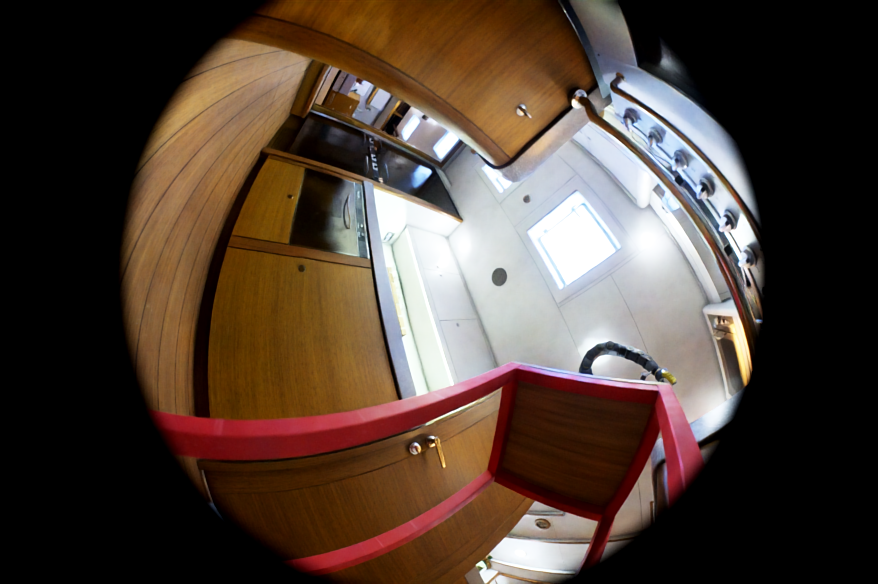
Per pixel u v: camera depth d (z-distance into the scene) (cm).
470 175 233.0
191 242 36.0
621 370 104.1
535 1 15.9
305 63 88.8
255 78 36.9
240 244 66.8
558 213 166.9
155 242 17.0
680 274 80.5
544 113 42.8
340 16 15.1
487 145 49.8
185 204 27.8
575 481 29.5
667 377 44.6
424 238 217.7
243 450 10.4
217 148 36.5
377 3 14.9
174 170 18.1
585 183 136.8
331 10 13.4
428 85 32.5
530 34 23.4
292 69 71.0
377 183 162.1
